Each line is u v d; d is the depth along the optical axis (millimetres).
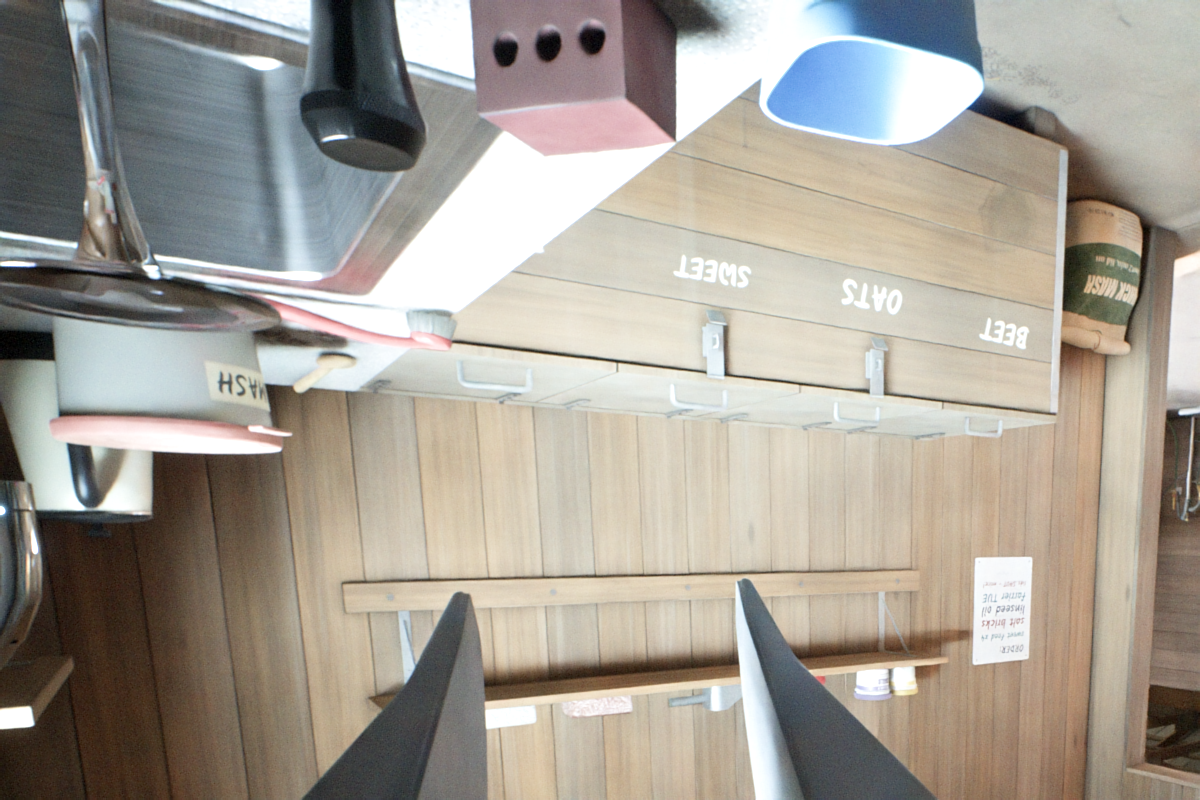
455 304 963
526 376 1827
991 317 2452
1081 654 3847
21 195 742
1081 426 3636
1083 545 3750
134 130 773
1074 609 3777
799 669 163
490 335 1722
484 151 571
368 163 358
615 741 2660
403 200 659
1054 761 3847
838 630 3078
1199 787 3536
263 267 845
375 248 769
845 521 3029
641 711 2695
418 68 474
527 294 1750
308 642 2162
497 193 652
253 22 432
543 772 2547
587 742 2610
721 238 1966
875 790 142
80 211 765
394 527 2233
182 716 2038
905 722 3318
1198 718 13186
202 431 952
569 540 2493
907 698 3306
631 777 2707
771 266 2045
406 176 615
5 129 729
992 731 3596
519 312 1746
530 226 721
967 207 2348
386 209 677
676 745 2781
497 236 745
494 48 411
